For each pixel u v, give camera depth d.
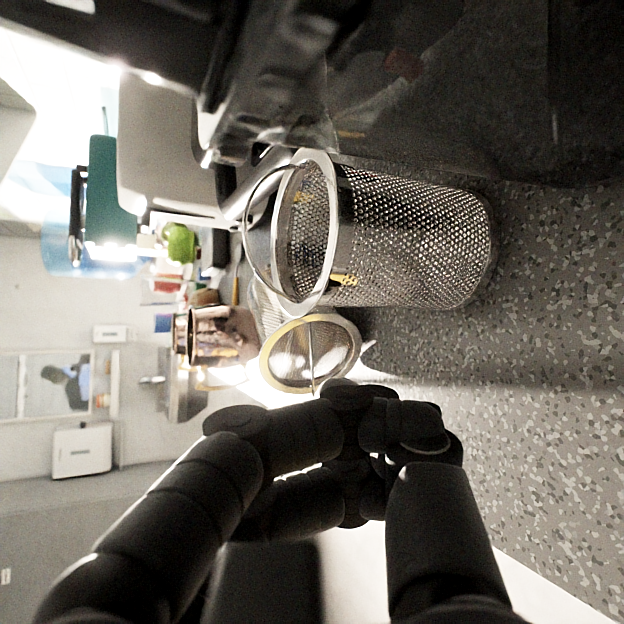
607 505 0.157
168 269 1.592
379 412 0.142
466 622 0.066
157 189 0.461
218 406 2.843
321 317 0.292
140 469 2.494
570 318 0.172
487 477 0.210
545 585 1.117
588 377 0.165
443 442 0.136
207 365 0.521
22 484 2.252
